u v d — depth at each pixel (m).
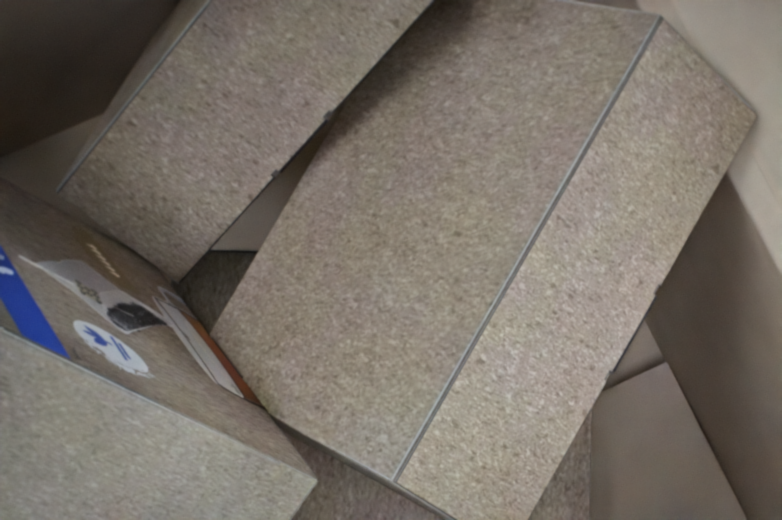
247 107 0.480
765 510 0.580
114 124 0.489
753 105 0.455
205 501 0.417
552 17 0.449
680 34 0.467
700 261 0.525
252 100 0.479
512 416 0.429
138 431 0.398
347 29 0.462
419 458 0.415
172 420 0.401
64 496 0.397
